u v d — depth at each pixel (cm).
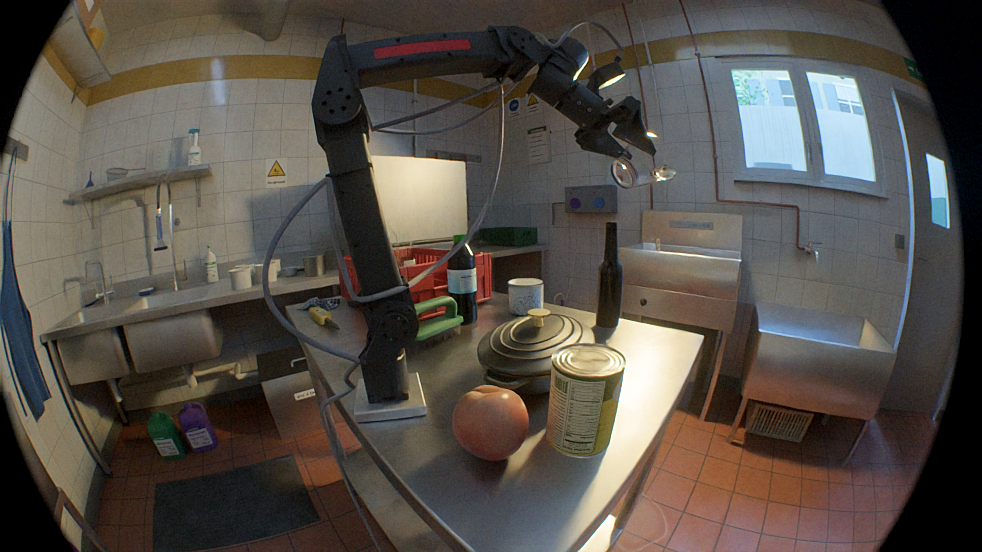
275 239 25.4
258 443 120.7
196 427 99.1
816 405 64.3
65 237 50.3
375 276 33.2
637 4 142.0
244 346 160.6
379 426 33.0
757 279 130.6
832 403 56.8
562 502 21.0
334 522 83.5
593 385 24.8
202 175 127.2
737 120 122.6
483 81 268.6
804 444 73.0
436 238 164.7
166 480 68.1
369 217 31.9
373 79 31.0
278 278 138.3
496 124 272.6
